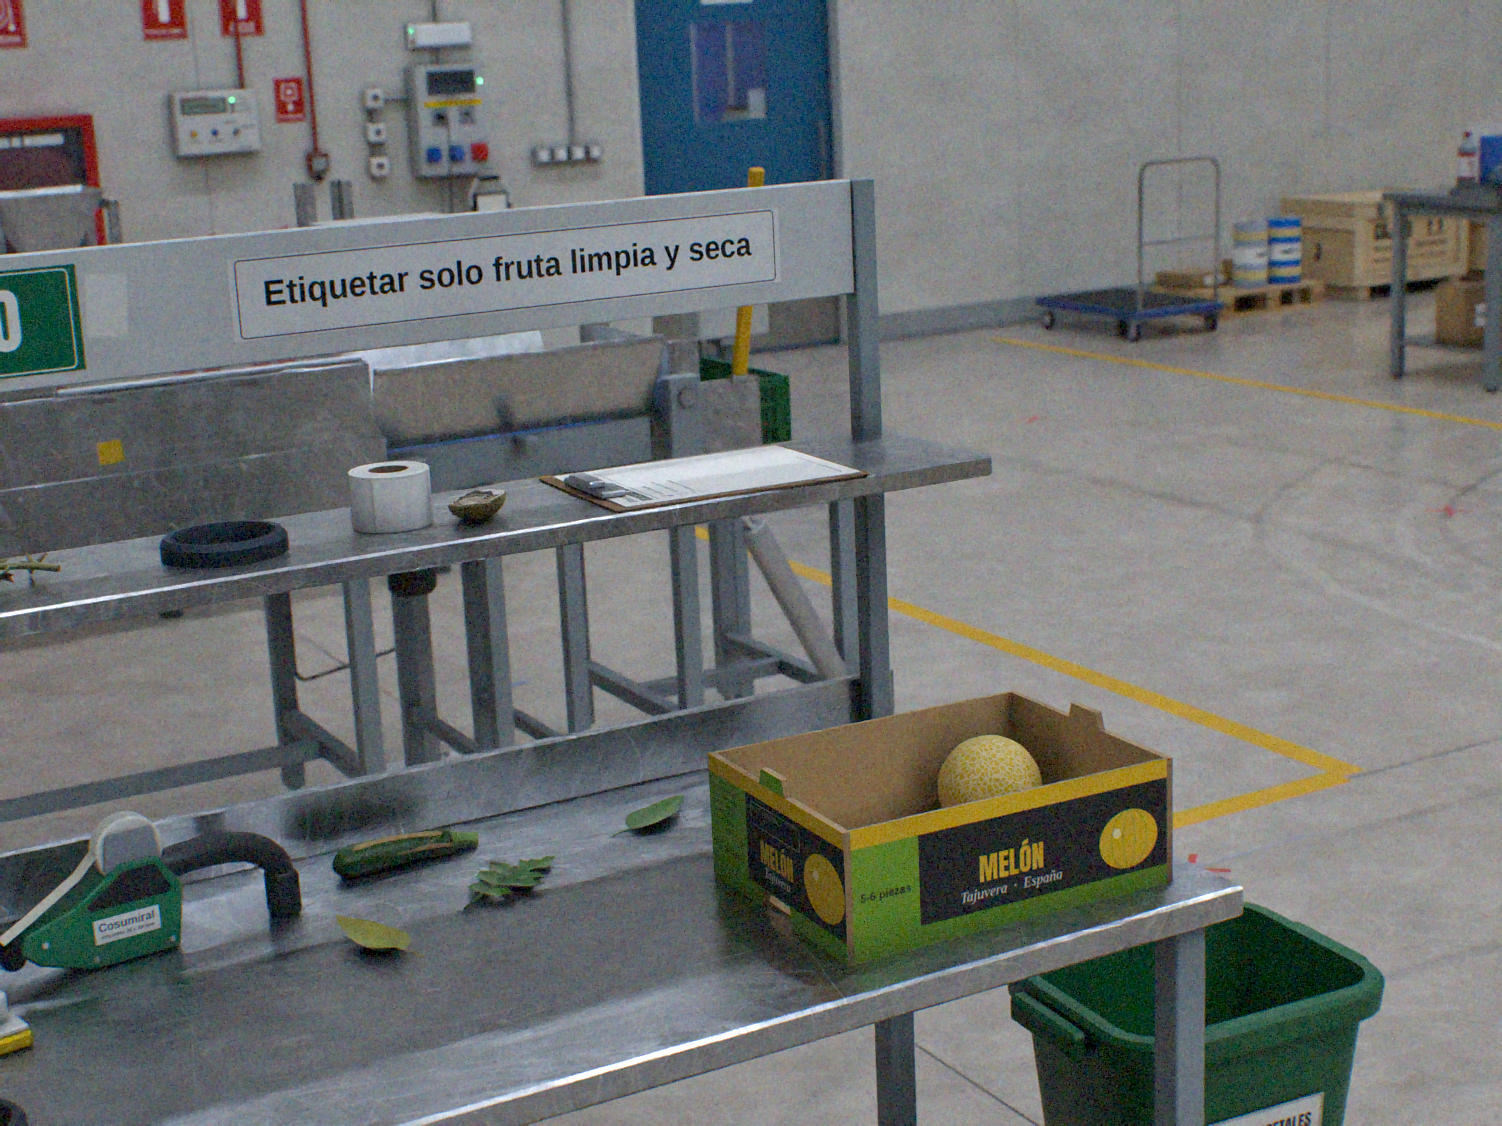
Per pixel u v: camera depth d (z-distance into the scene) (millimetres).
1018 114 12591
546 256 2589
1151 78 12992
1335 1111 2916
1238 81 13307
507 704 4835
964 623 6704
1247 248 12770
